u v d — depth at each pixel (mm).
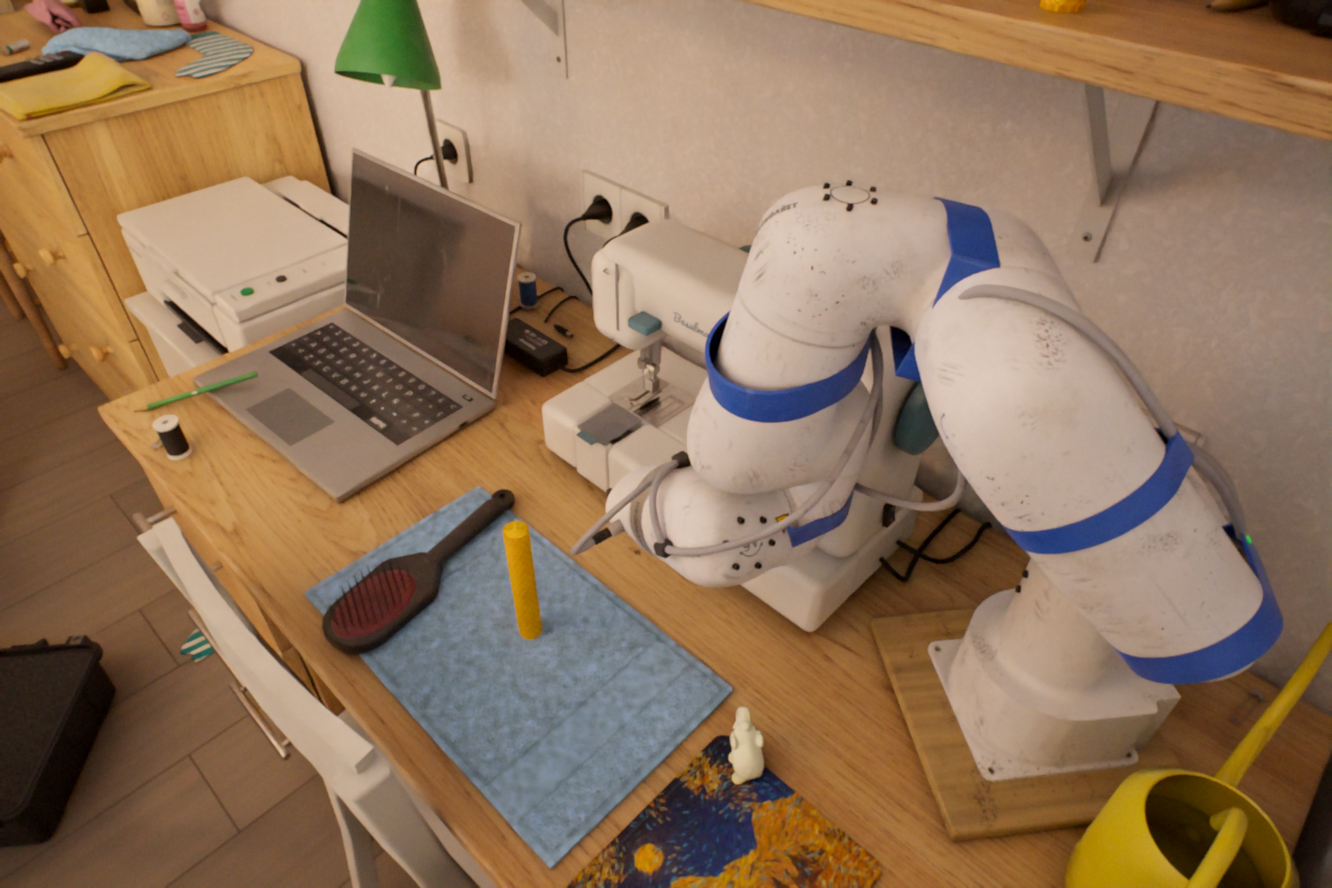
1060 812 637
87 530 1863
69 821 1375
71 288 1665
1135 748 674
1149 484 372
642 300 772
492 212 939
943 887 608
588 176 1089
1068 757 648
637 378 947
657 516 589
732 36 843
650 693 722
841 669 747
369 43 918
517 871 613
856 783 667
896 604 802
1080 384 353
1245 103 363
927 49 712
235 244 1270
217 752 1468
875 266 422
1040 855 626
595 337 1143
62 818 1378
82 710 1438
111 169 1354
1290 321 618
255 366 1064
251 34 1608
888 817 646
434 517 877
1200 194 620
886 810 650
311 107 1575
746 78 855
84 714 1443
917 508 537
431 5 1168
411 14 938
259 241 1278
